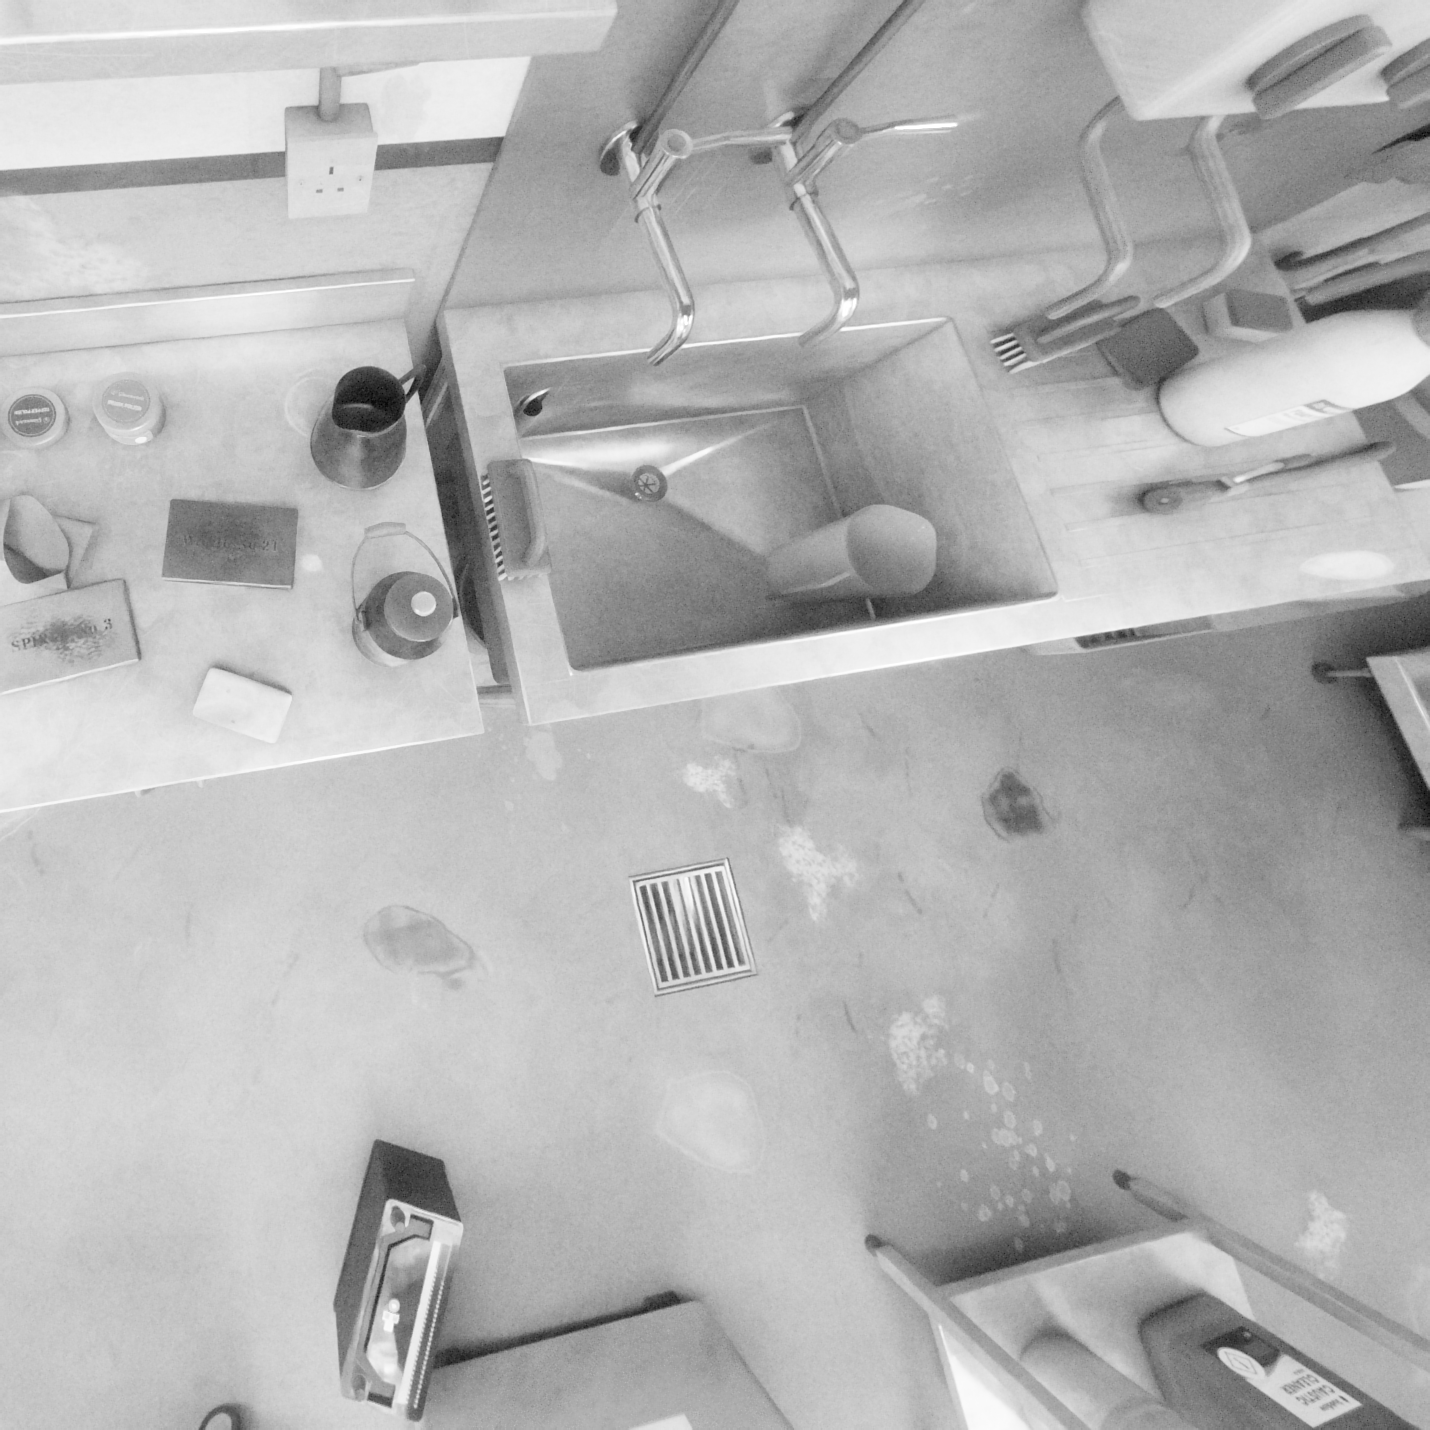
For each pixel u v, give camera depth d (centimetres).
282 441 79.8
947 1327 125.8
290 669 73.8
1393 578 86.7
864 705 171.3
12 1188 135.2
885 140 66.9
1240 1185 152.0
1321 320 77.1
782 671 77.8
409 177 64.0
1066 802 169.3
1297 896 168.2
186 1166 138.2
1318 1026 161.3
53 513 75.8
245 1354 131.9
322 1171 139.8
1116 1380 118.8
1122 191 82.2
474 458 81.1
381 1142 141.0
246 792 155.6
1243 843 170.3
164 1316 132.3
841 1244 143.6
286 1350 132.5
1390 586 154.4
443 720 73.7
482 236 72.1
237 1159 139.2
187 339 81.9
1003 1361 116.7
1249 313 90.7
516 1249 139.1
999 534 88.4
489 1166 142.2
